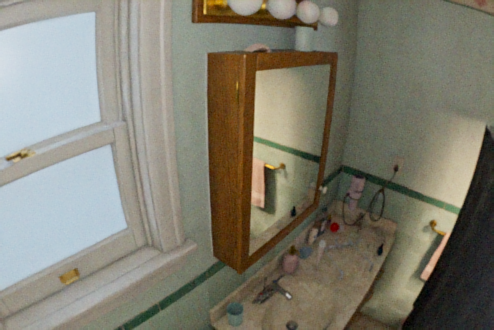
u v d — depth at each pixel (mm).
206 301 1034
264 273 1323
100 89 609
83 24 518
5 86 416
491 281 335
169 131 665
